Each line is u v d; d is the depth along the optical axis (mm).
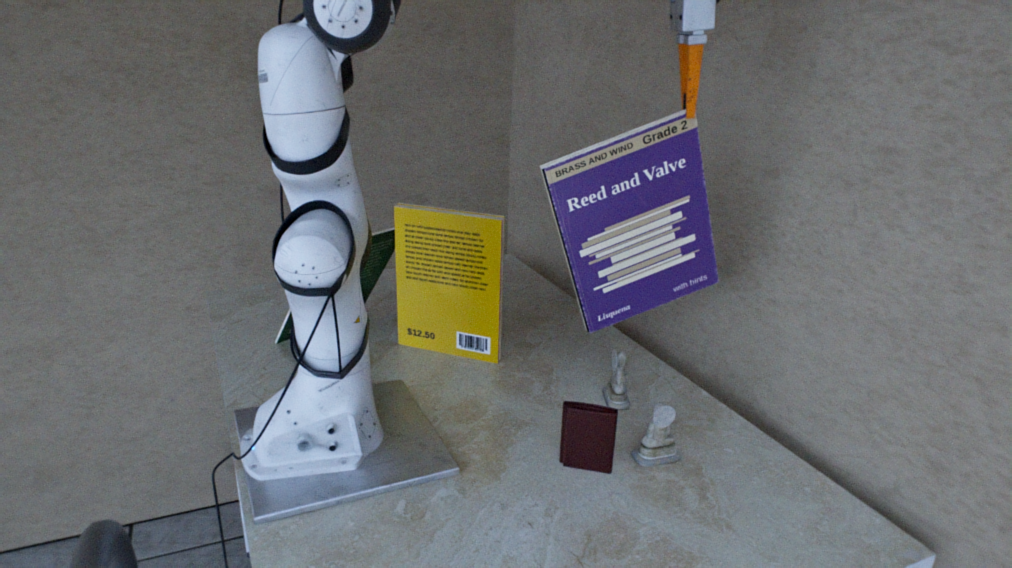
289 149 920
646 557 924
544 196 2013
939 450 970
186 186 1876
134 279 1909
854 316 1074
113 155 1785
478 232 1339
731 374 1355
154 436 2087
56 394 1938
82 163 1765
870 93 1001
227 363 1404
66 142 1736
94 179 1788
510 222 2265
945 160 912
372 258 1466
